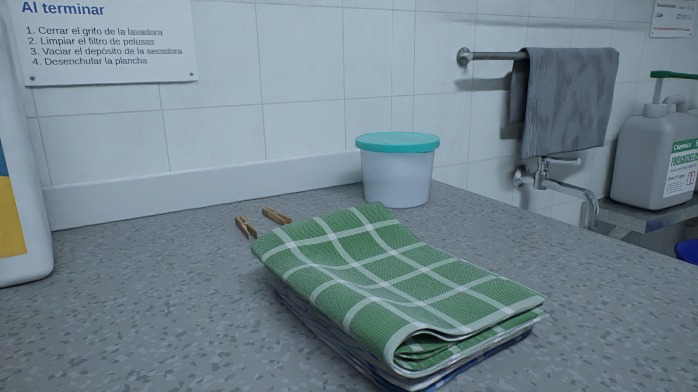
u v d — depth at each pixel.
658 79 1.102
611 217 1.154
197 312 0.405
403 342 0.285
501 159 1.029
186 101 0.667
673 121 1.085
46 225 0.479
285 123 0.752
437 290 0.364
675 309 0.399
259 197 0.741
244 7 0.676
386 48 0.813
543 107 0.948
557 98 0.964
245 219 0.614
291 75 0.737
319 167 0.783
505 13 0.932
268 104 0.730
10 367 0.335
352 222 0.465
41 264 0.461
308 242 0.427
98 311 0.409
